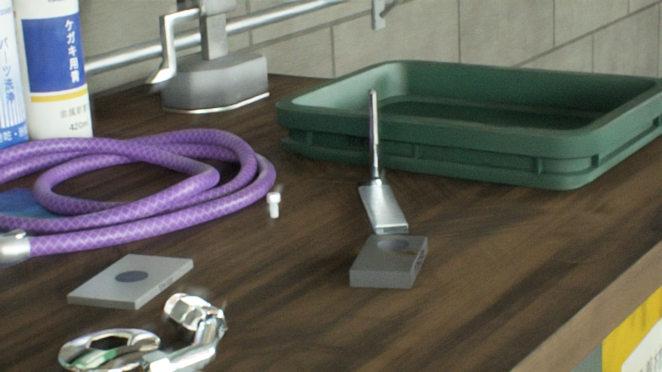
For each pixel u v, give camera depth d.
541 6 2.648
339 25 2.029
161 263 0.930
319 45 1.989
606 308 0.865
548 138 1.040
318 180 1.131
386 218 1.004
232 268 0.930
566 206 1.028
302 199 1.080
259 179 1.091
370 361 0.768
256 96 1.443
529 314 0.824
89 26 1.570
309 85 1.499
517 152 1.058
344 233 0.992
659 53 3.264
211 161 1.207
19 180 1.177
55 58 1.245
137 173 1.180
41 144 1.183
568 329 0.813
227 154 1.192
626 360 2.118
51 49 1.241
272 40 1.886
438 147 1.112
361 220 1.020
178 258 0.938
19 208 1.092
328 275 0.907
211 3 1.403
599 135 1.047
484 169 1.086
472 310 0.835
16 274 0.942
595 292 0.854
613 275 0.882
